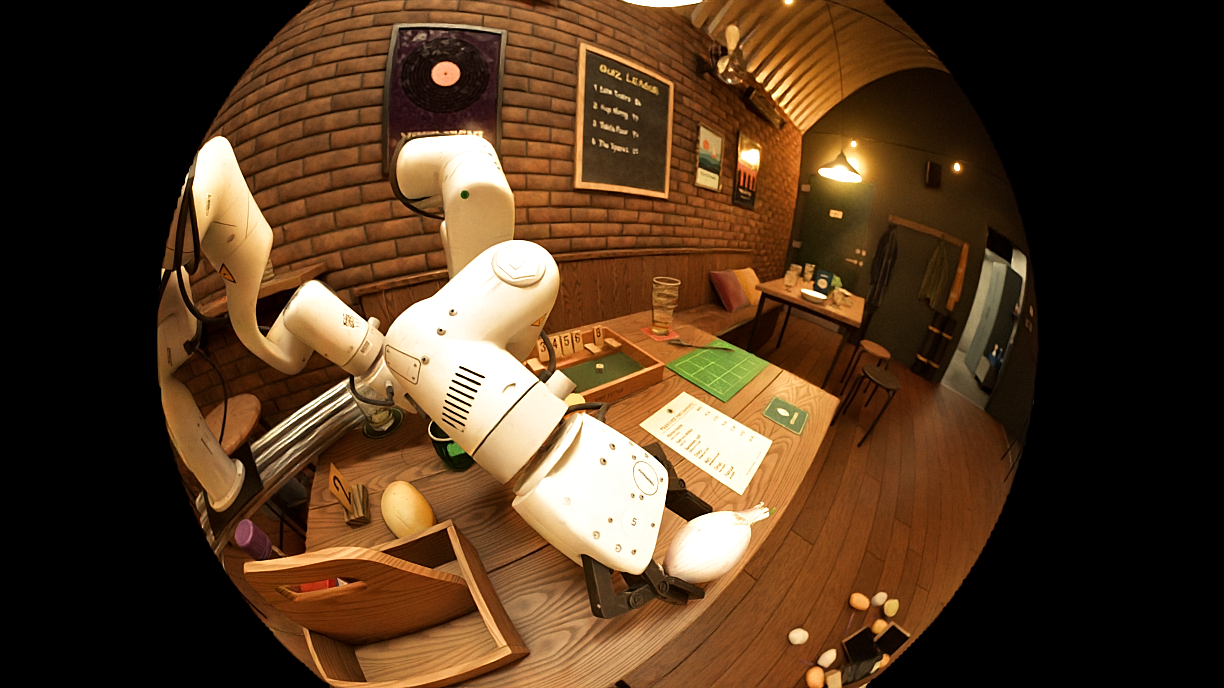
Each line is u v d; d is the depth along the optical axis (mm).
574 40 782
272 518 481
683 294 1826
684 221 1670
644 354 601
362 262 750
